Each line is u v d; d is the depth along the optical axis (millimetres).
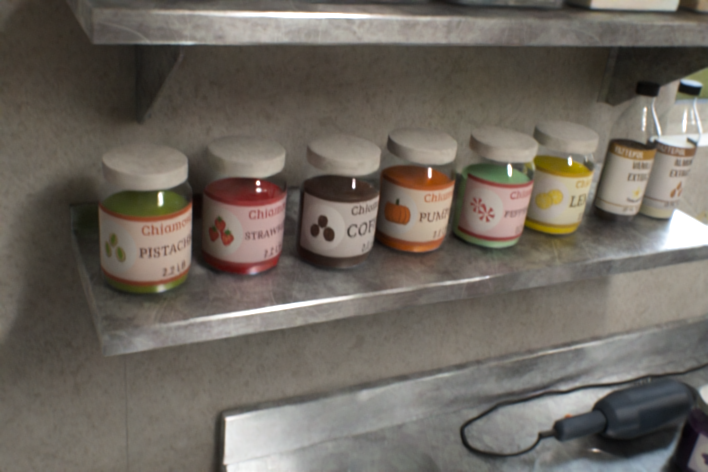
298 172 1148
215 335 893
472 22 853
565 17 915
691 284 1698
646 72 1253
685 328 1718
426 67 1161
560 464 1406
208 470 1336
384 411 1421
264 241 952
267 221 942
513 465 1390
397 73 1144
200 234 1057
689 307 1734
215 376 1251
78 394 1157
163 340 866
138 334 849
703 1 1054
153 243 871
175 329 866
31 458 1172
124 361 1165
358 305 966
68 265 1058
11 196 984
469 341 1473
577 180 1136
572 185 1137
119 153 883
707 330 1760
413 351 1421
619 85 1308
